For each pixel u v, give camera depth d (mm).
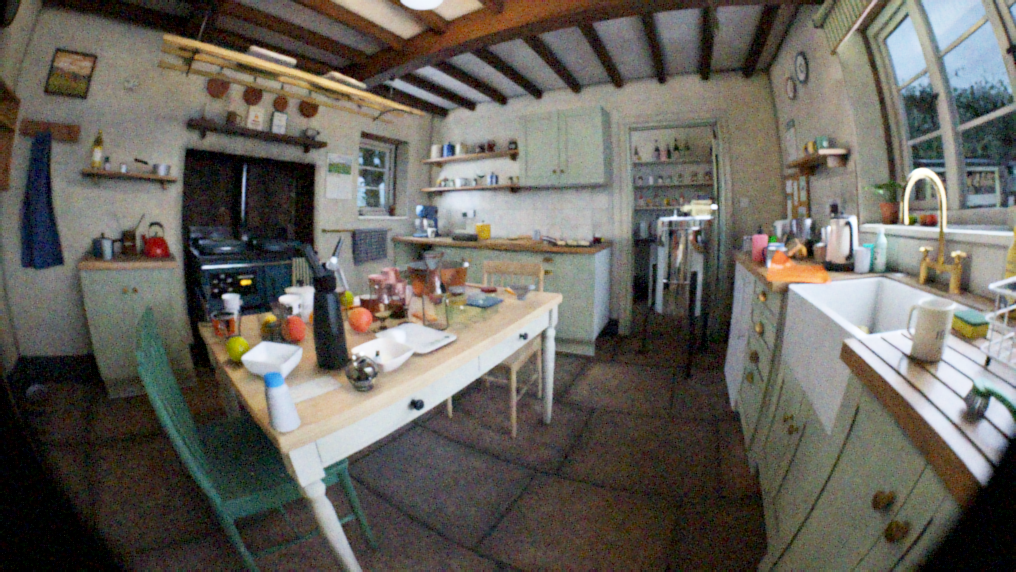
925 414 114
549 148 2959
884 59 870
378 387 630
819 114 1429
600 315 2605
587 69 2785
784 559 250
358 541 611
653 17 1870
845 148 1150
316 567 432
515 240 2960
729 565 428
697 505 768
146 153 1244
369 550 583
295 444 392
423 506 865
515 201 3425
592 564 587
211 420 961
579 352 2497
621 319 2841
